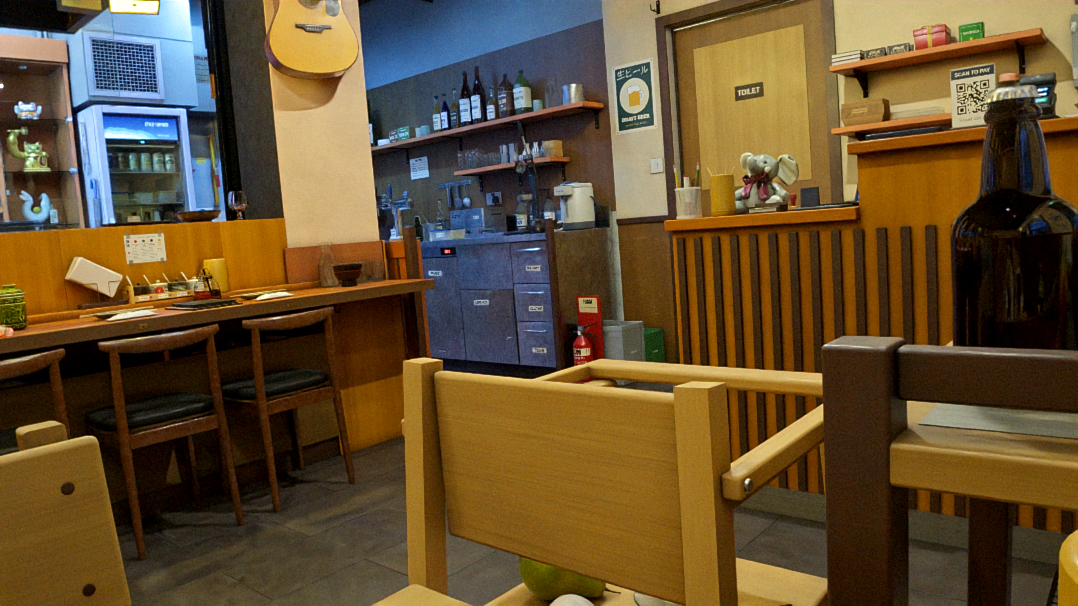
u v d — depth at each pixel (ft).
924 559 6.118
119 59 14.310
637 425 1.881
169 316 7.960
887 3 11.425
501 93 16.299
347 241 11.328
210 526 8.179
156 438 7.547
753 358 7.349
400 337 11.459
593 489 2.004
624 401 1.898
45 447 1.765
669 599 1.885
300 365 10.141
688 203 7.634
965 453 1.155
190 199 15.422
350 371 10.764
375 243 11.479
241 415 9.487
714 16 13.557
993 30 10.521
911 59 10.870
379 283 10.746
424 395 2.381
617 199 15.268
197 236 9.845
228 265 10.183
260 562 7.136
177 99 15.238
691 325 7.764
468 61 17.532
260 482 9.651
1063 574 0.612
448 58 17.957
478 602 6.064
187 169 15.364
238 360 9.455
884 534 1.250
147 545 7.727
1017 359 1.114
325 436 10.446
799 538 6.761
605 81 15.087
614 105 15.016
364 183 11.419
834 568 1.317
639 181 14.867
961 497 6.186
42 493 1.736
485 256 15.200
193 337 7.758
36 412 7.689
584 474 2.018
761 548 6.629
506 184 17.232
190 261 9.776
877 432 1.238
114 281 8.858
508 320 15.003
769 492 7.401
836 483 1.296
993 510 2.282
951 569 5.899
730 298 7.432
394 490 8.984
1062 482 1.067
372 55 19.834
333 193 11.183
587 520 2.032
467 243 15.309
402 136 18.662
